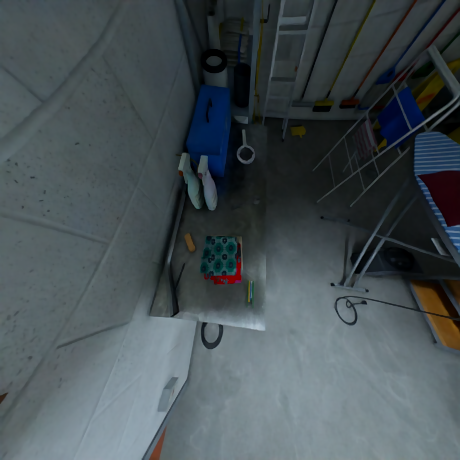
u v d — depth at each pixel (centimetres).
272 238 171.1
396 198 112.0
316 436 117.7
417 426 124.3
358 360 133.4
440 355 139.0
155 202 61.6
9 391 32.2
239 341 134.7
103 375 47.4
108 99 41.7
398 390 129.3
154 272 64.7
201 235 75.7
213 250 70.4
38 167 30.9
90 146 37.7
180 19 75.8
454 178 94.2
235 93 99.6
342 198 192.2
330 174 206.3
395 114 128.1
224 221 78.7
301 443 116.2
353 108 232.3
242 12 170.7
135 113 49.7
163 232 69.2
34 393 35.0
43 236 31.9
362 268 149.6
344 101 221.2
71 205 34.9
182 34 79.6
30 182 30.2
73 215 35.3
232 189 86.4
